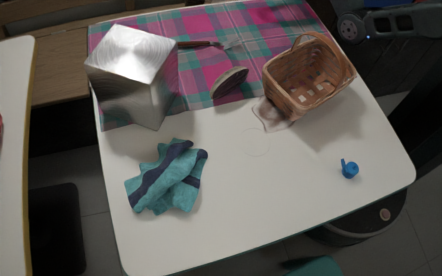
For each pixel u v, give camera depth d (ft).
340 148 1.986
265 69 1.937
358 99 2.223
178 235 1.606
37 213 3.742
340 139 2.022
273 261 3.854
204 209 1.695
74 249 3.583
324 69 2.251
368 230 3.344
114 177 1.731
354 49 3.798
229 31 2.438
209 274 3.697
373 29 2.204
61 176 4.124
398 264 3.925
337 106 2.164
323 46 2.171
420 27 1.844
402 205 3.542
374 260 3.943
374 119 2.143
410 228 4.227
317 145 1.980
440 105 2.484
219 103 2.065
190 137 1.916
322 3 3.425
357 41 2.386
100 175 4.208
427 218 4.332
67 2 3.350
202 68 2.207
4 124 1.815
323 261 2.563
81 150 4.366
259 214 1.711
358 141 2.030
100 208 3.970
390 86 5.098
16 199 1.580
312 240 4.041
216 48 2.296
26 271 1.394
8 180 1.630
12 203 1.564
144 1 4.038
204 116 2.004
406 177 1.922
